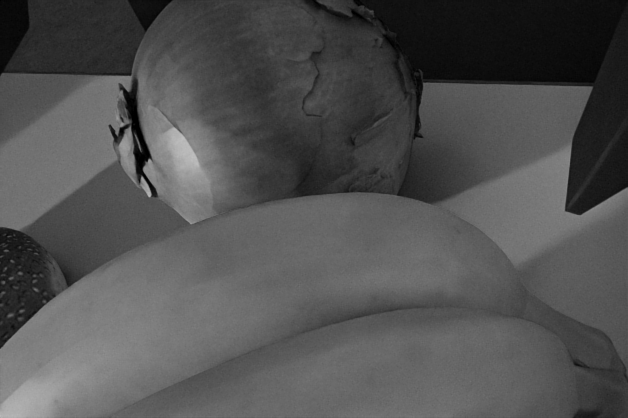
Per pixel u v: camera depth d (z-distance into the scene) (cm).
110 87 41.9
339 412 17.7
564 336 22.1
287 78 26.0
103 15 199.2
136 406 19.2
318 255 20.4
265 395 17.9
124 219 37.0
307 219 20.9
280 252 20.5
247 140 26.1
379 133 27.1
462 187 30.3
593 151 10.8
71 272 36.8
